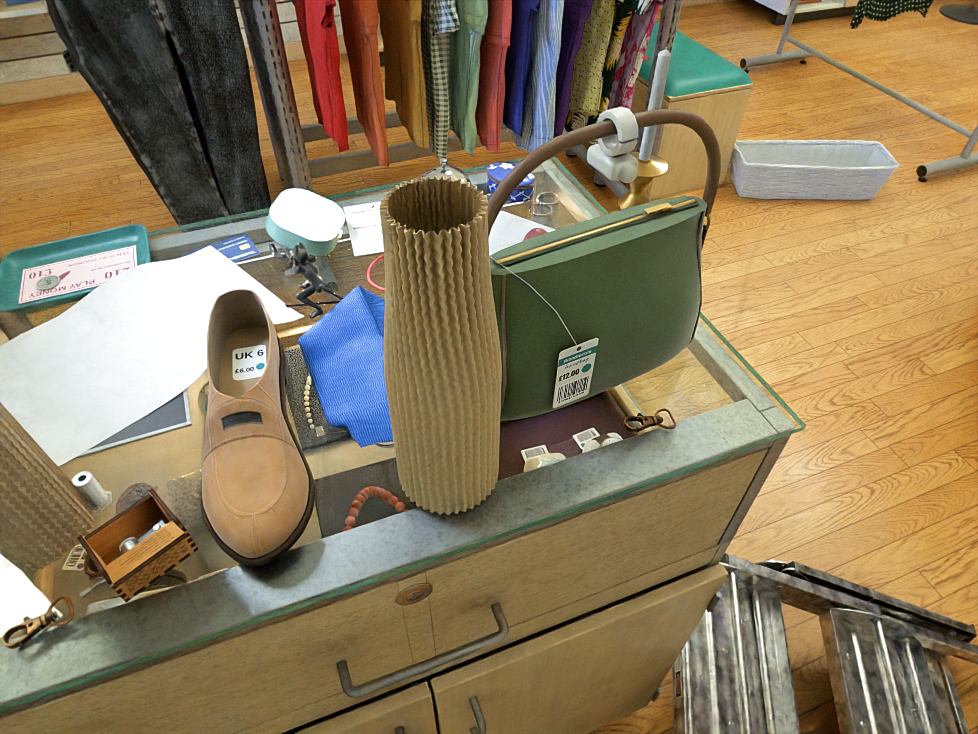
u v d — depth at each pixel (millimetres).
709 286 2229
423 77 1652
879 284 2241
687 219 588
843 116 3137
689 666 1082
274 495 532
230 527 517
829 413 1838
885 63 3604
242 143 1814
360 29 1535
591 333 573
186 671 527
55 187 2666
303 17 1659
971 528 1583
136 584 505
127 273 758
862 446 1758
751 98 3268
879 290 2218
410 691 728
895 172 2771
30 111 3157
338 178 2712
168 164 1805
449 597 614
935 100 3276
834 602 1218
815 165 2665
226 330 669
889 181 2718
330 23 1467
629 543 686
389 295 426
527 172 482
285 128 1785
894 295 2200
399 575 548
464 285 408
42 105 3203
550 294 550
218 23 1593
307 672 613
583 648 814
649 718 1289
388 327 442
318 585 527
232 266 802
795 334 2064
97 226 2470
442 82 1704
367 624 589
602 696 1029
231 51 1640
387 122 2429
